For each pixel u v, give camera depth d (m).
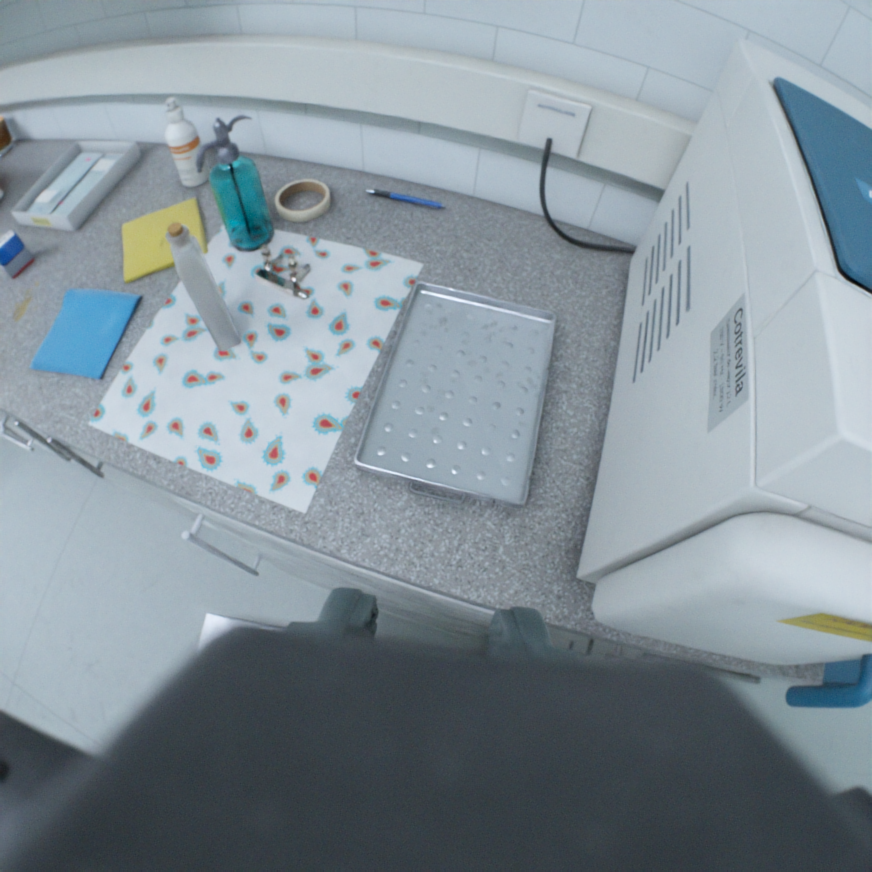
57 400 0.579
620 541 0.419
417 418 0.602
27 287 0.661
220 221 0.733
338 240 0.724
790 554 0.226
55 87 0.665
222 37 0.580
